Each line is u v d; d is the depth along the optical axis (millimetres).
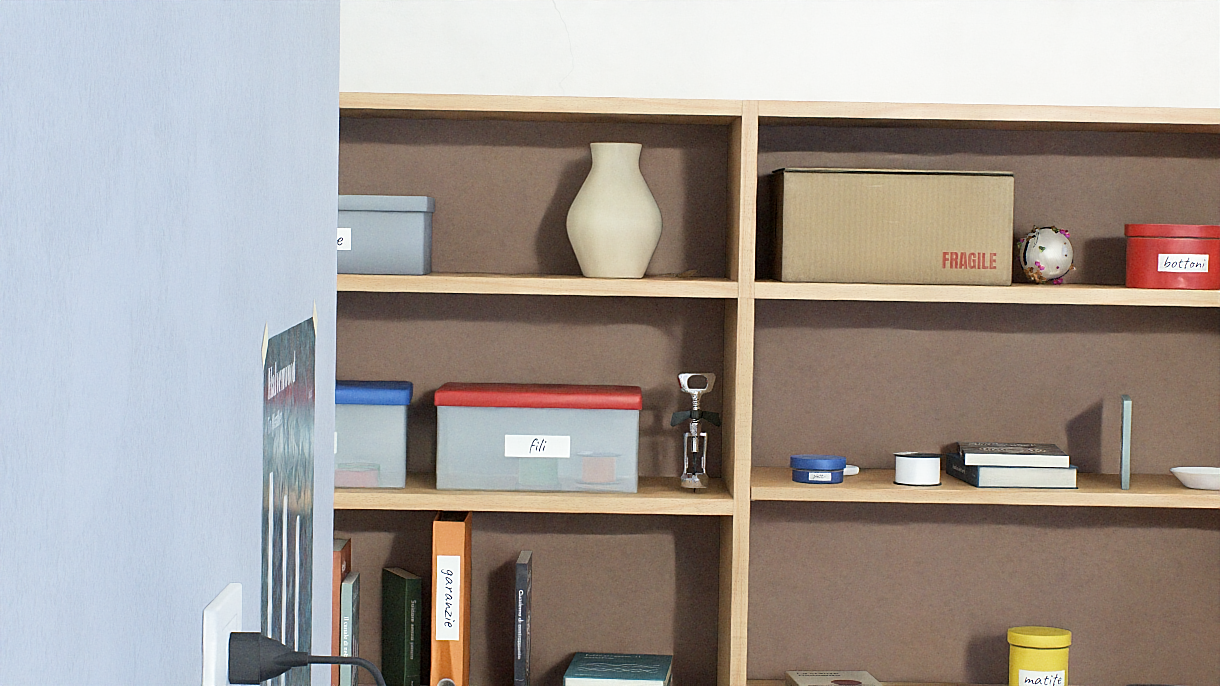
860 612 3903
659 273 3878
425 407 3883
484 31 3879
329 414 2340
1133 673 3911
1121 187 3879
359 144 3865
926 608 3904
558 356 3882
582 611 3899
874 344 3886
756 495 3587
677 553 3897
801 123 3779
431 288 3566
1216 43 3890
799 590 3901
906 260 3606
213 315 1579
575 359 3882
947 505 3897
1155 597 3906
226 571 1660
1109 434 3895
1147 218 3881
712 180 3873
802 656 3905
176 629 1454
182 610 1475
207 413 1561
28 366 1048
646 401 3886
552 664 3902
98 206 1194
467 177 3869
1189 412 3895
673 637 3902
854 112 3559
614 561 3896
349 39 3877
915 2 3883
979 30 3886
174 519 1439
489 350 3880
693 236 3876
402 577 3780
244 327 1727
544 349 3881
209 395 1568
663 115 3596
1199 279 3619
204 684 1556
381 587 3894
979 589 3903
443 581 3606
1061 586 3904
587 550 3895
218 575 1623
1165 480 3796
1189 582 3906
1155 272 3626
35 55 1051
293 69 1995
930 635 3906
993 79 3889
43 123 1068
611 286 3568
